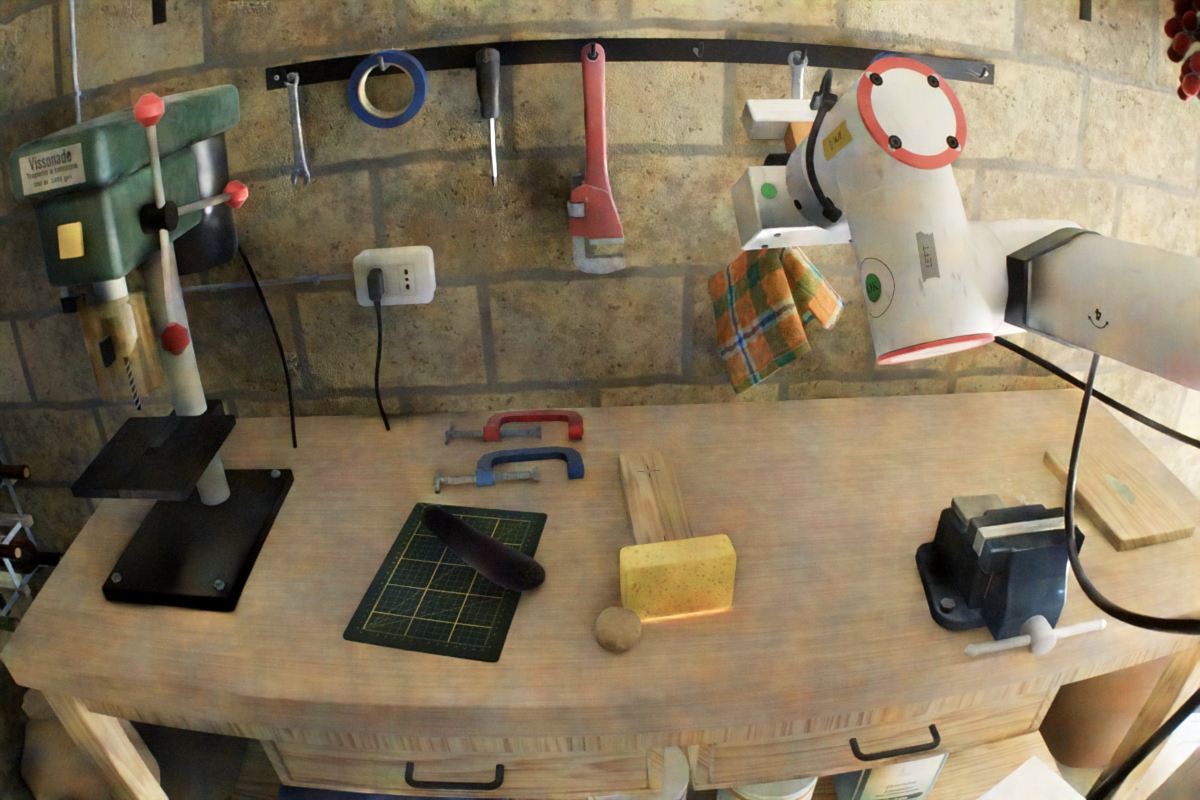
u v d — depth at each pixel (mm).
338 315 1196
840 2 1022
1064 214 1182
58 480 1302
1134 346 387
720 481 1094
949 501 1031
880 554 937
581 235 1132
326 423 1245
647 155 1117
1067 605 820
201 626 806
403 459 1149
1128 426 1390
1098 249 418
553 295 1205
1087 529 950
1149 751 201
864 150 462
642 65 1057
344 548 956
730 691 750
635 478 1067
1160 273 366
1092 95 1086
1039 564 722
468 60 1034
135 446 841
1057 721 1495
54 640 746
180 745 1581
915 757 926
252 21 977
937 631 807
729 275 794
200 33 973
